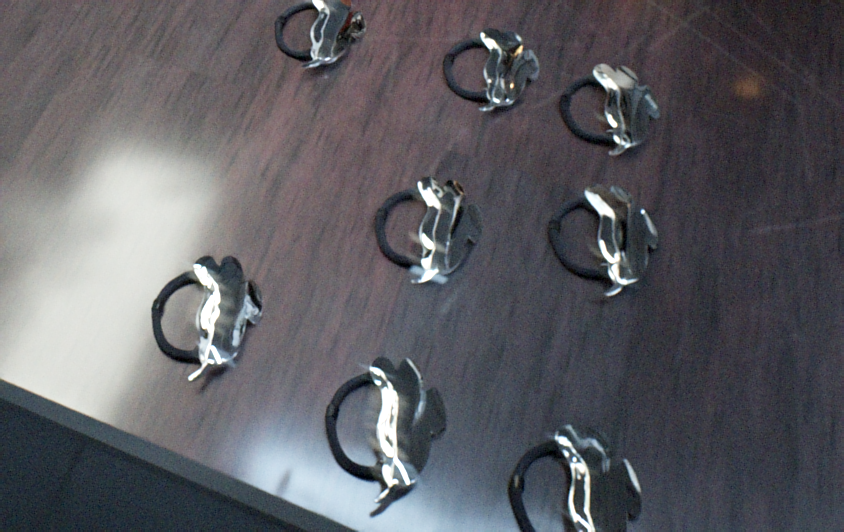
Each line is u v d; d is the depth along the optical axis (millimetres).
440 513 512
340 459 527
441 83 694
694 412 542
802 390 548
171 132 674
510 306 584
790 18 723
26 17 748
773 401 544
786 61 697
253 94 693
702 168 642
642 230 607
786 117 666
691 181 636
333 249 612
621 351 565
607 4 738
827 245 604
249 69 708
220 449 536
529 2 741
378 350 569
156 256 613
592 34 719
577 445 524
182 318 586
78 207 638
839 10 727
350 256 609
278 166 653
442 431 535
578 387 552
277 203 635
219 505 1375
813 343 565
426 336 574
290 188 642
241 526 1356
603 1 740
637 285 591
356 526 509
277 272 603
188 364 567
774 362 558
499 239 613
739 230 612
